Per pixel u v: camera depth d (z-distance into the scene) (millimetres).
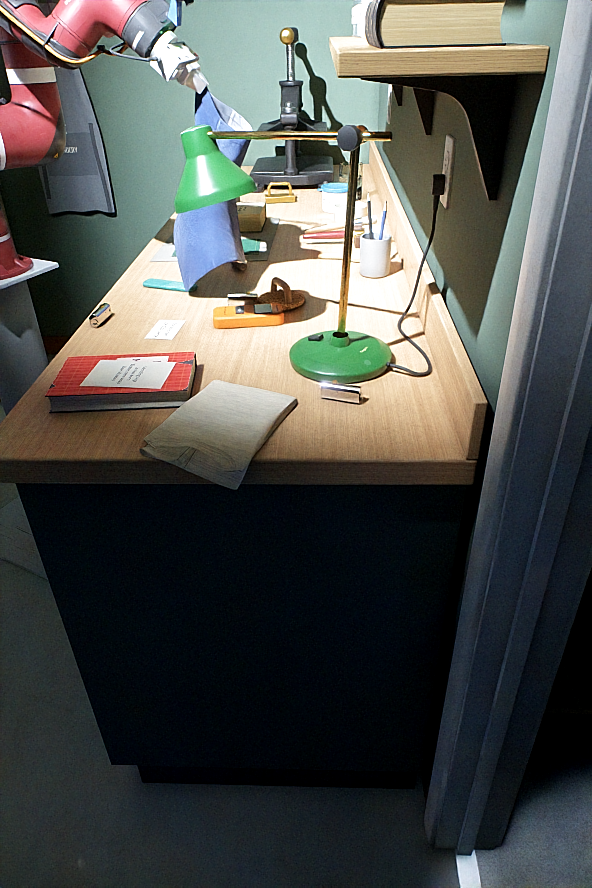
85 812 1324
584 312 626
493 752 1037
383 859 1237
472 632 903
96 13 1126
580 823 1285
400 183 1824
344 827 1288
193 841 1272
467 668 948
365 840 1267
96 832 1291
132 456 857
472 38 634
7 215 2862
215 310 1237
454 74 625
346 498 902
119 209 2830
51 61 1172
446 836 1223
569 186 563
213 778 1353
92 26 1138
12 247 1627
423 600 1012
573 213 574
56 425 930
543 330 638
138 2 1123
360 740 1237
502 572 827
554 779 1361
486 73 624
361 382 1022
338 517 922
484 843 1234
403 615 1033
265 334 1193
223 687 1158
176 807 1329
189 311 1300
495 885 1196
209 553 971
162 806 1331
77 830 1295
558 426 700
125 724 1235
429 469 843
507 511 770
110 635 1087
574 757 1401
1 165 1462
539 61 616
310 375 1027
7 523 2099
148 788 1364
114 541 964
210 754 1283
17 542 2019
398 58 619
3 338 1681
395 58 619
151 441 872
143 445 879
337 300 1334
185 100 2579
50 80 1462
